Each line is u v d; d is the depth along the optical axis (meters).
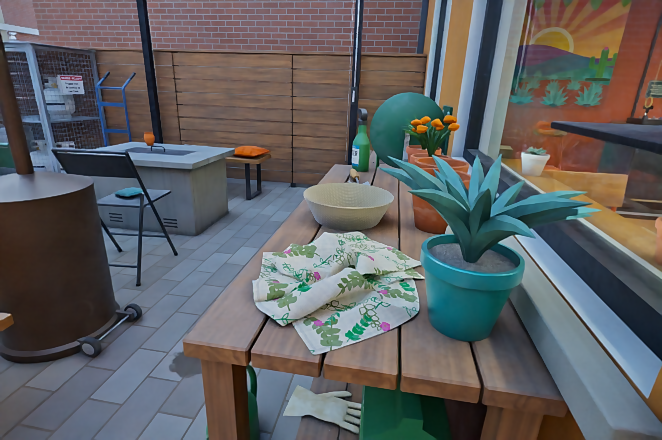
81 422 1.316
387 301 0.602
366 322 0.536
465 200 0.479
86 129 4.688
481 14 1.457
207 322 0.538
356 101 3.879
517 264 0.506
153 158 2.806
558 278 0.578
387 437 0.624
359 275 0.576
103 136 4.322
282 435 1.294
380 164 3.166
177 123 4.497
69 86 4.066
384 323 0.538
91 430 1.288
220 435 0.576
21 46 3.620
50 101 4.065
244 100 4.257
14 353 1.571
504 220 0.406
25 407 1.368
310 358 0.474
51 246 1.486
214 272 2.402
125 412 1.362
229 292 0.618
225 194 3.431
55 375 1.521
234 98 4.270
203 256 2.620
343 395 1.131
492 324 0.512
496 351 0.498
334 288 0.555
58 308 1.564
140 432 1.286
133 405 1.393
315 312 0.568
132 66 4.363
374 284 0.656
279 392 1.476
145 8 3.991
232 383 0.536
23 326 1.533
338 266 0.654
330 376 0.474
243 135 4.397
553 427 0.524
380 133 1.845
